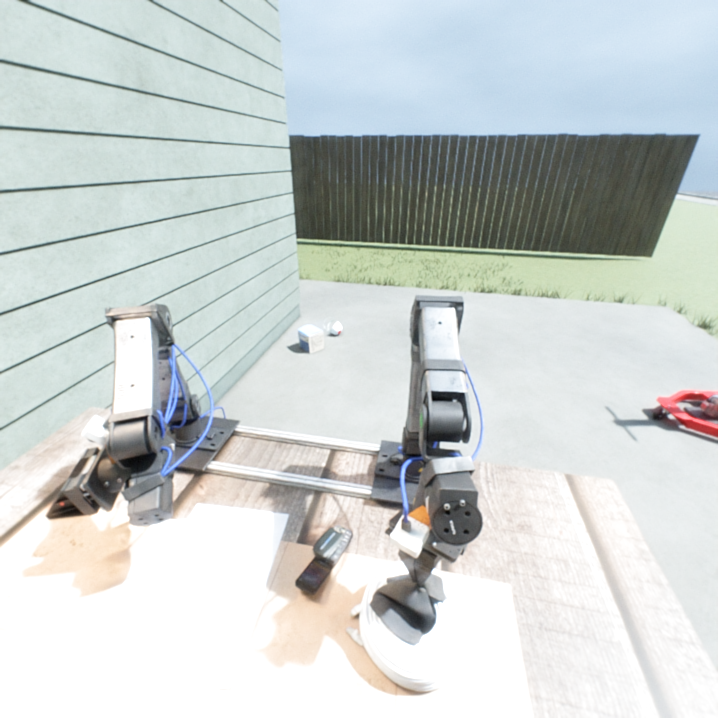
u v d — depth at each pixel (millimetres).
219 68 2018
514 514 790
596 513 794
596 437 2118
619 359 2953
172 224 1798
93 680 532
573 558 704
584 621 608
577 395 2496
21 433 1222
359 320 3625
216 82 2006
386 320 3630
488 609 622
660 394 2514
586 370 2794
